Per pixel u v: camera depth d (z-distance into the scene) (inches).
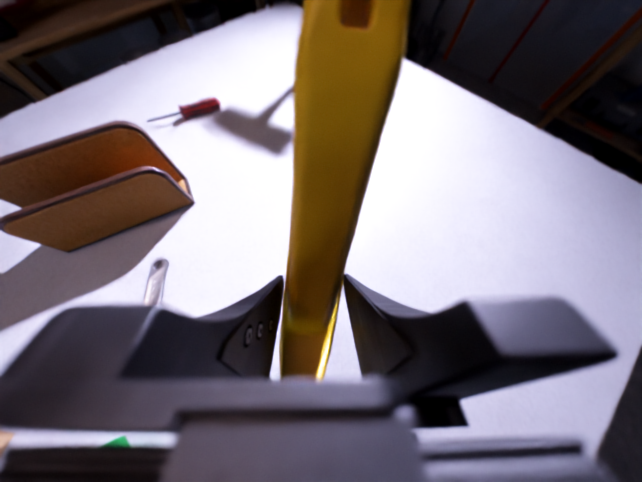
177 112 18.90
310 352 5.11
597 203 15.04
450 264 13.33
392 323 2.62
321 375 4.81
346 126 2.25
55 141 10.58
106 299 12.74
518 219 14.59
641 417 33.74
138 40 77.13
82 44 69.00
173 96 20.89
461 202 15.23
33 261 13.83
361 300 3.95
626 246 13.64
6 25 25.35
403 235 14.21
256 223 14.76
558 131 56.38
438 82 21.19
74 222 12.27
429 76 21.64
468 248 13.76
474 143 17.63
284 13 28.05
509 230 14.25
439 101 19.95
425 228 14.40
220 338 2.20
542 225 14.37
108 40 72.25
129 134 11.69
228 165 17.00
